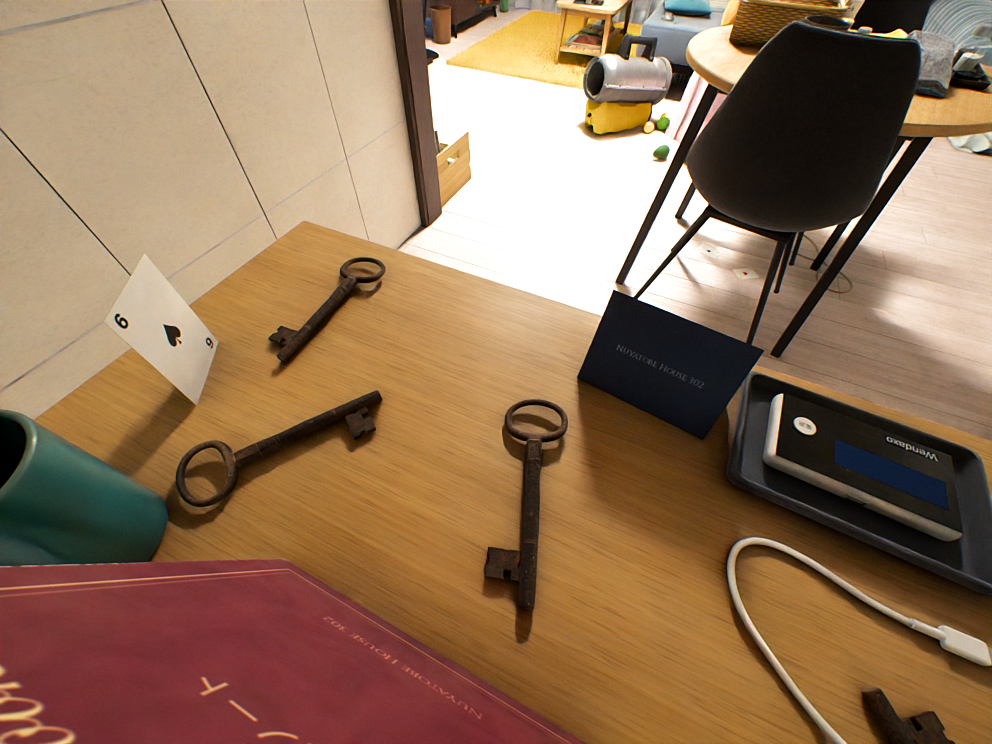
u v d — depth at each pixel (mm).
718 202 1121
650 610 222
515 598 224
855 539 248
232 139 933
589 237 1792
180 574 153
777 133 905
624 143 2373
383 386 310
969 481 264
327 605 194
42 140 659
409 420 292
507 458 276
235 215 1002
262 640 136
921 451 264
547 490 262
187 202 891
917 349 1423
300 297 368
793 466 259
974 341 1452
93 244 766
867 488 248
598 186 2065
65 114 673
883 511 246
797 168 928
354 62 1170
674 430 292
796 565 238
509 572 229
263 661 125
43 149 664
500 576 226
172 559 233
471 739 140
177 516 248
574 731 191
